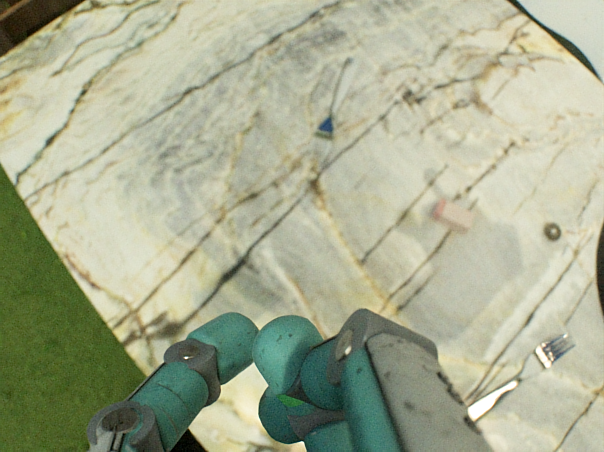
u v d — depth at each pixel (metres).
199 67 0.621
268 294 0.519
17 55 0.618
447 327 0.518
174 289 0.514
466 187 0.581
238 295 0.517
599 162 0.612
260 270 0.528
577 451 0.473
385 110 0.613
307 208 0.557
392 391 0.064
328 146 0.584
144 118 0.588
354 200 0.565
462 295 0.532
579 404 0.492
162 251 0.529
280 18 0.661
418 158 0.591
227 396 0.479
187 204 0.550
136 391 0.114
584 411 0.489
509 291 0.536
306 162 0.579
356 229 0.552
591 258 0.558
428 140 0.601
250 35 0.646
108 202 0.545
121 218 0.539
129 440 0.095
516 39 0.683
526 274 0.545
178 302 0.510
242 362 0.140
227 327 0.141
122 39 0.633
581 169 0.605
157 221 0.541
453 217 0.539
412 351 0.078
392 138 0.599
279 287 0.523
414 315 0.520
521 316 0.527
